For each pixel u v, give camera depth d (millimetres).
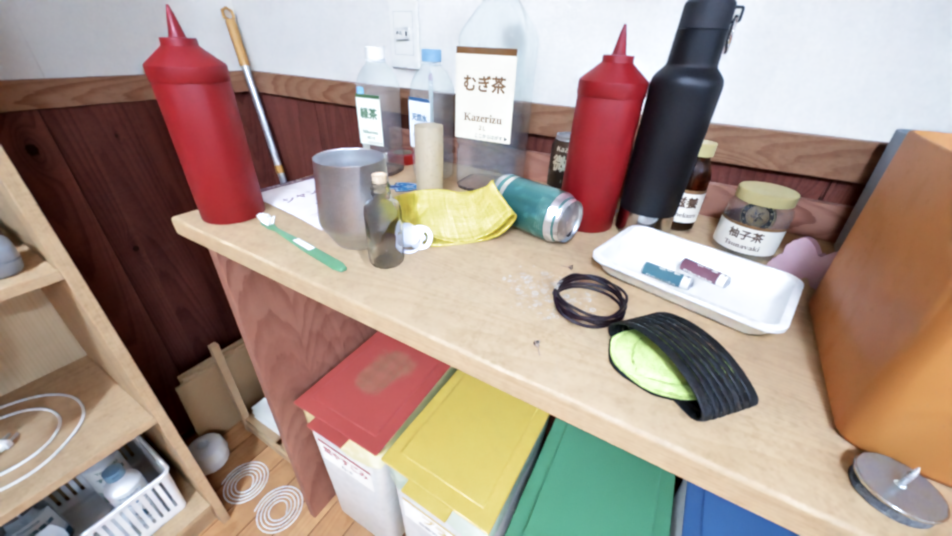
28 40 663
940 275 199
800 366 301
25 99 668
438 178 544
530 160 671
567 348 310
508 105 522
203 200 465
